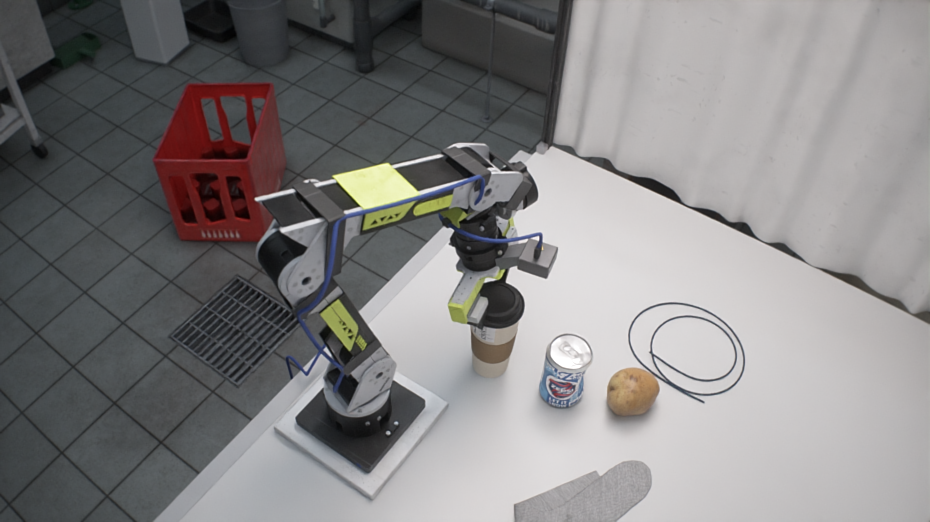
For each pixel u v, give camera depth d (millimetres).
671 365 1190
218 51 3068
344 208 757
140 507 1696
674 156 1433
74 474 1738
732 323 1253
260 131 2191
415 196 777
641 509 1017
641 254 1357
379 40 3154
